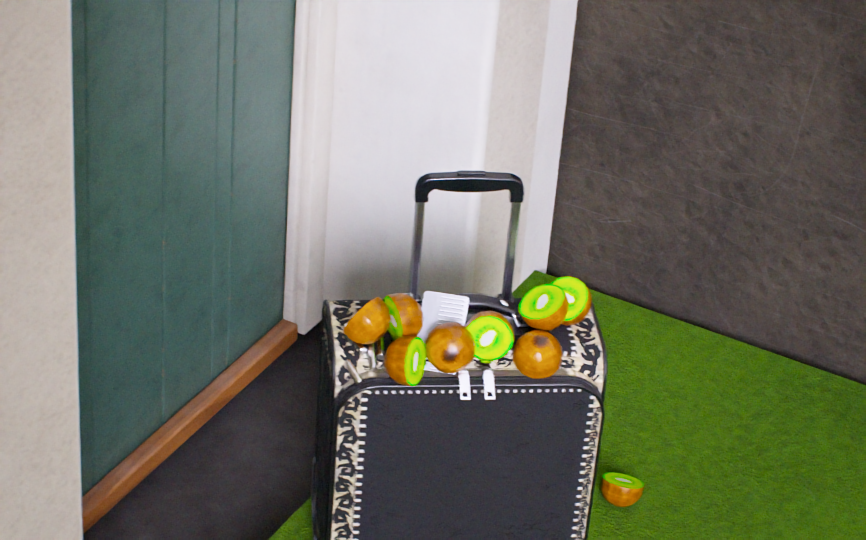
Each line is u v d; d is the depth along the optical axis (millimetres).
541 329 2551
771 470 3027
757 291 3274
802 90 3079
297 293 3261
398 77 3051
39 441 2246
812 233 3182
